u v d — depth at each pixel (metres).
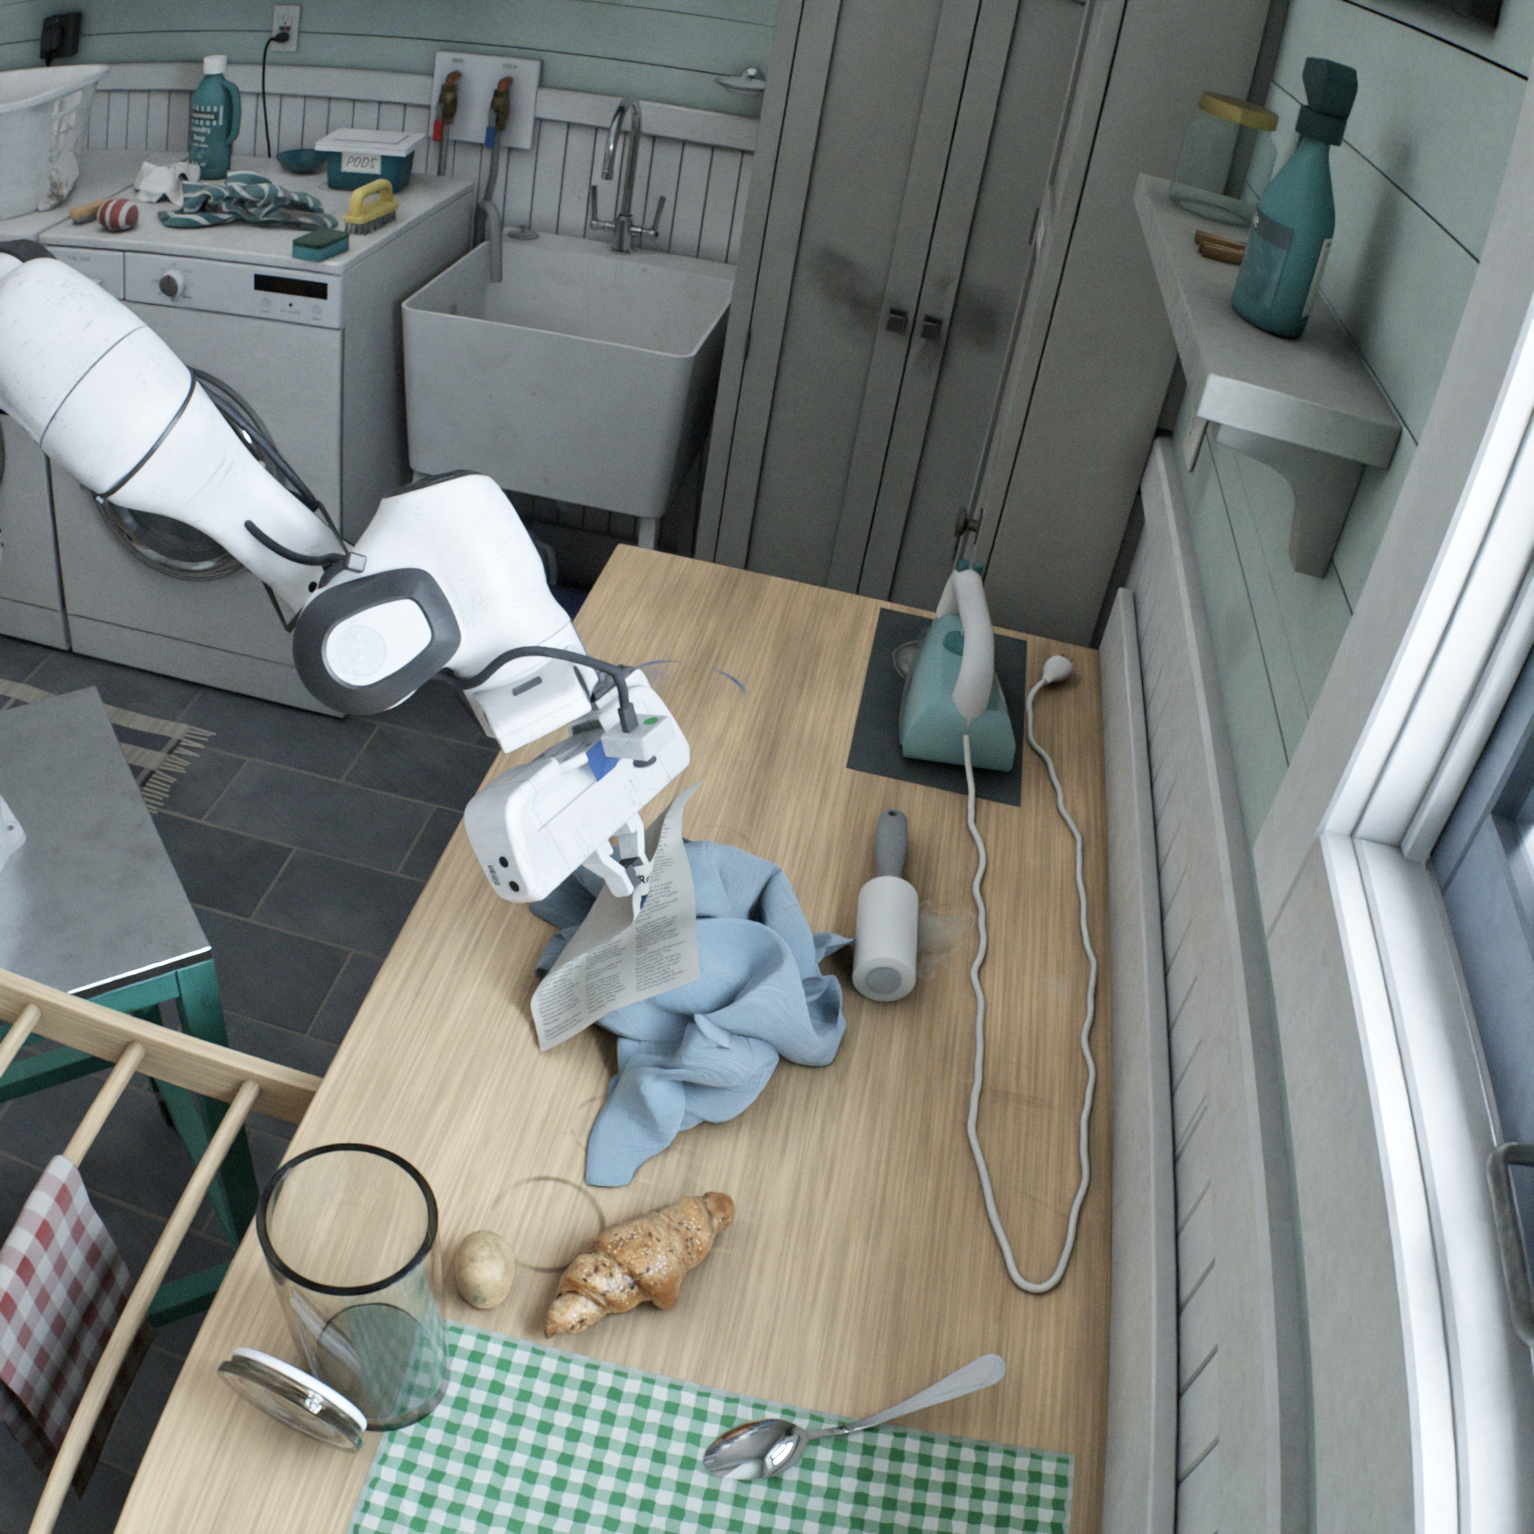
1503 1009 0.611
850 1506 0.788
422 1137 0.968
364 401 2.502
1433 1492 0.430
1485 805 0.685
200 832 2.478
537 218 2.901
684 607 1.604
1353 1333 0.543
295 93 2.770
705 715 1.441
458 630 0.900
